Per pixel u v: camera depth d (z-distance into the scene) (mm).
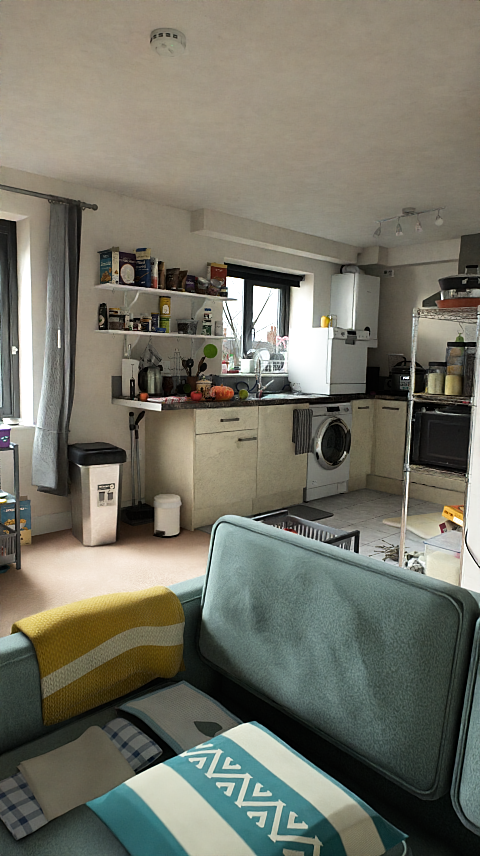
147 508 4309
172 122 2782
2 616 2683
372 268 6019
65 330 3734
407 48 2069
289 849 826
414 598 1078
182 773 966
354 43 2045
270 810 890
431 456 2817
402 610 1083
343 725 1147
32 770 1092
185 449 4048
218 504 4203
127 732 1193
